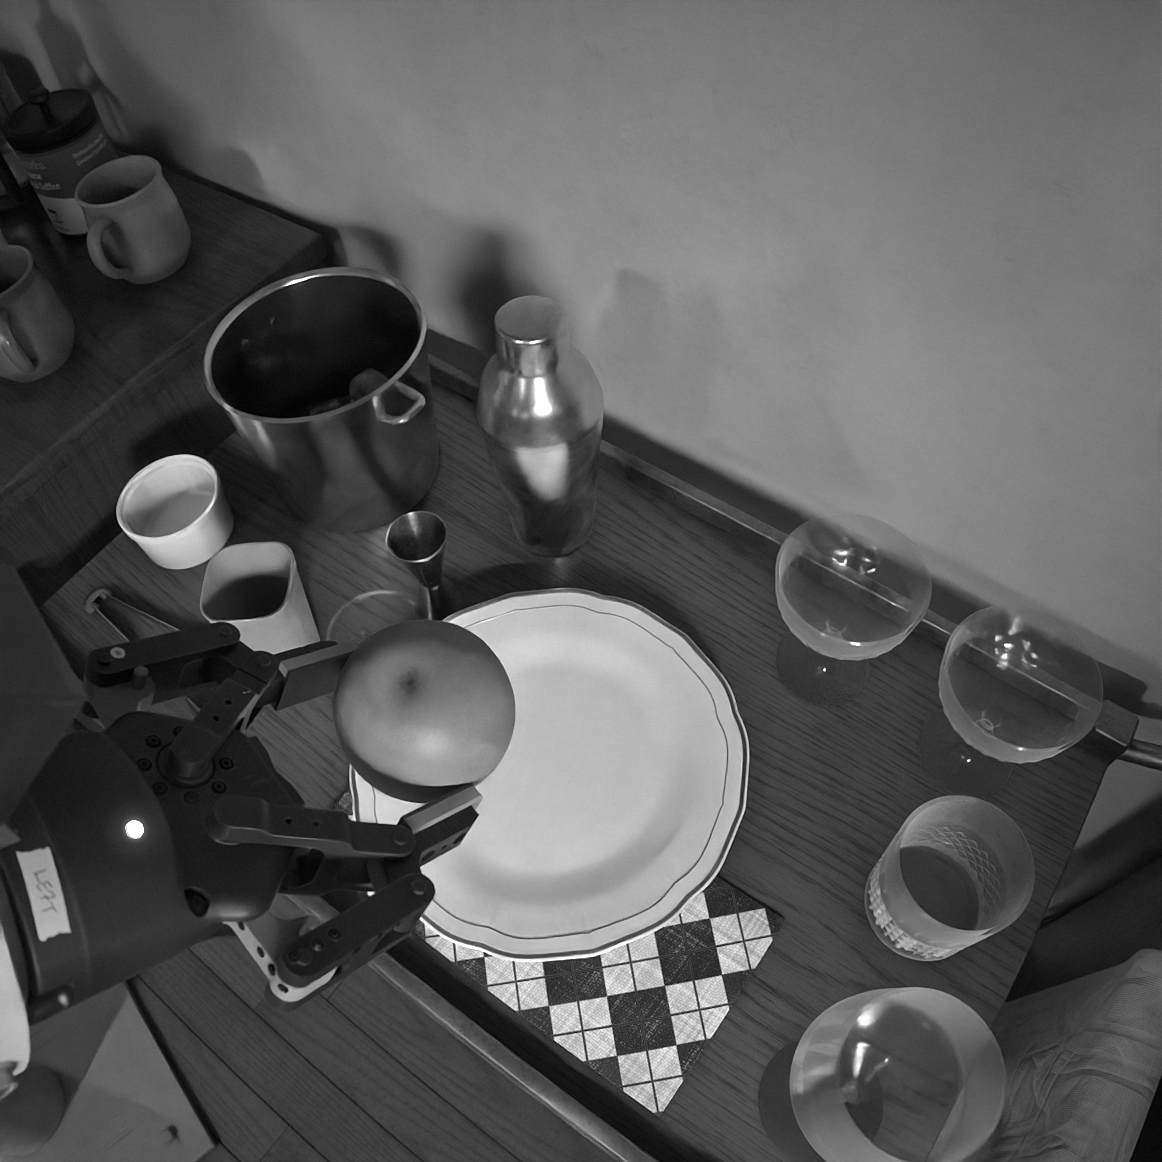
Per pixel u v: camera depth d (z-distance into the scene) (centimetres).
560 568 72.1
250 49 75.3
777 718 64.2
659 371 74.9
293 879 29.5
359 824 29.7
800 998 53.5
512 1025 53.3
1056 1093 49.8
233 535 75.3
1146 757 59.8
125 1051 122.2
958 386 57.3
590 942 53.8
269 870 26.9
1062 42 38.6
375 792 59.9
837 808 60.2
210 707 29.7
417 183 75.7
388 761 32.1
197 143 92.3
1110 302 46.5
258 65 76.3
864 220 52.8
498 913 55.3
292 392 77.3
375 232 84.8
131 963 23.3
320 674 35.1
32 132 77.9
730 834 57.1
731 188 57.1
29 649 17.2
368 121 73.4
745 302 63.6
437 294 86.2
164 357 77.2
